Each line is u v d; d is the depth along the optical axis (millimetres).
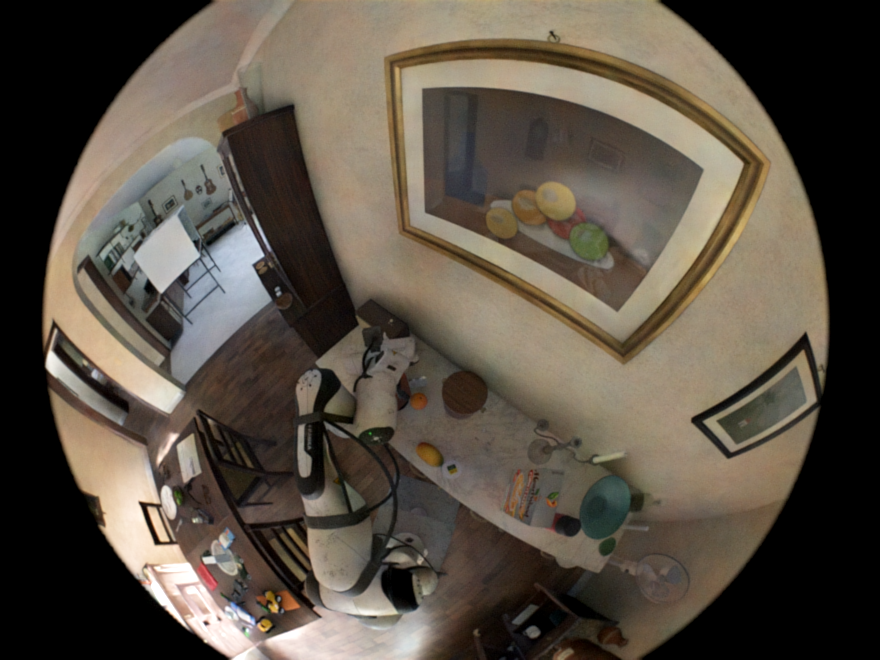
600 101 153
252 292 2601
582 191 283
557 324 524
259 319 2307
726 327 176
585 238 334
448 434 871
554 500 451
